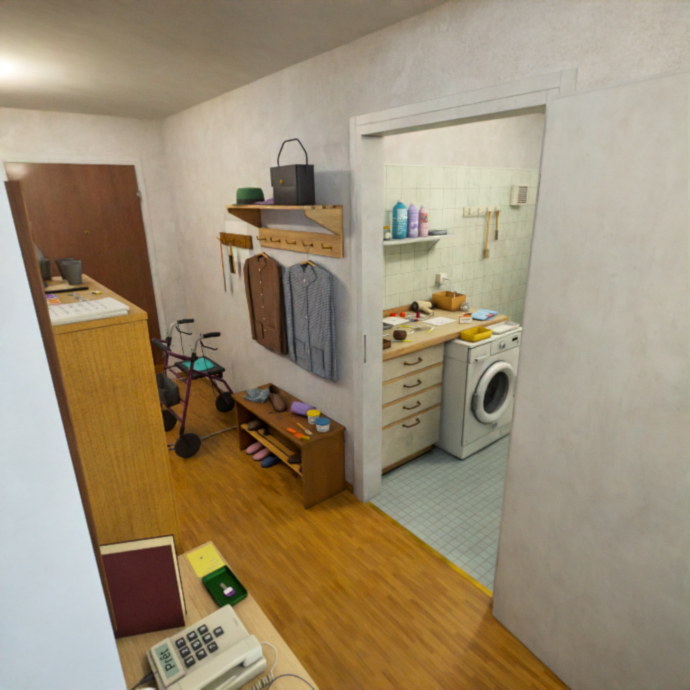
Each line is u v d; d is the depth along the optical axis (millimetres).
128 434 1182
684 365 1179
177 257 4413
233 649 977
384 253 3260
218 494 2856
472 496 2795
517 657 1826
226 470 3104
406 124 1885
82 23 1780
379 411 2643
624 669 1490
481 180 3738
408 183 3243
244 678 963
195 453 3281
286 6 1653
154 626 1092
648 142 1156
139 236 4131
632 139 1186
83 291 1404
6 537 288
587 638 1592
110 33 1893
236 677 956
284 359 3176
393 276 3371
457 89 1681
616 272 1282
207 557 1320
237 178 3151
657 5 1179
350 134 2159
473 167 3633
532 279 1518
